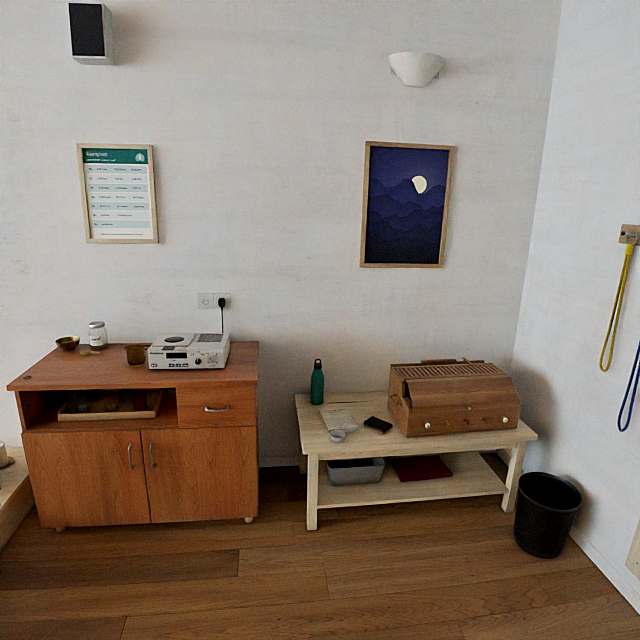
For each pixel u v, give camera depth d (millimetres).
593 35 1843
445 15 1982
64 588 1667
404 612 1628
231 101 1965
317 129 2051
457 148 2166
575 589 1729
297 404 2278
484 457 2663
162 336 1992
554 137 2137
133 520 1928
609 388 1810
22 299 2079
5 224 1974
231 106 1971
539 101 2154
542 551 1875
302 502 2228
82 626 1517
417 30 1985
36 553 1826
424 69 1965
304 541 1970
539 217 2277
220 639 1501
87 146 1915
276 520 2096
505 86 2111
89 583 1697
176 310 2201
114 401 2020
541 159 2241
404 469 2268
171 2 1818
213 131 1990
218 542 1945
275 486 2347
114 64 1848
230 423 1857
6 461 2104
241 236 2143
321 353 2377
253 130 2013
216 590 1699
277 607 1636
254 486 1963
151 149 1957
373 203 2178
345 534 2019
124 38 1832
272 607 1635
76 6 1681
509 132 2178
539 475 2039
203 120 1971
